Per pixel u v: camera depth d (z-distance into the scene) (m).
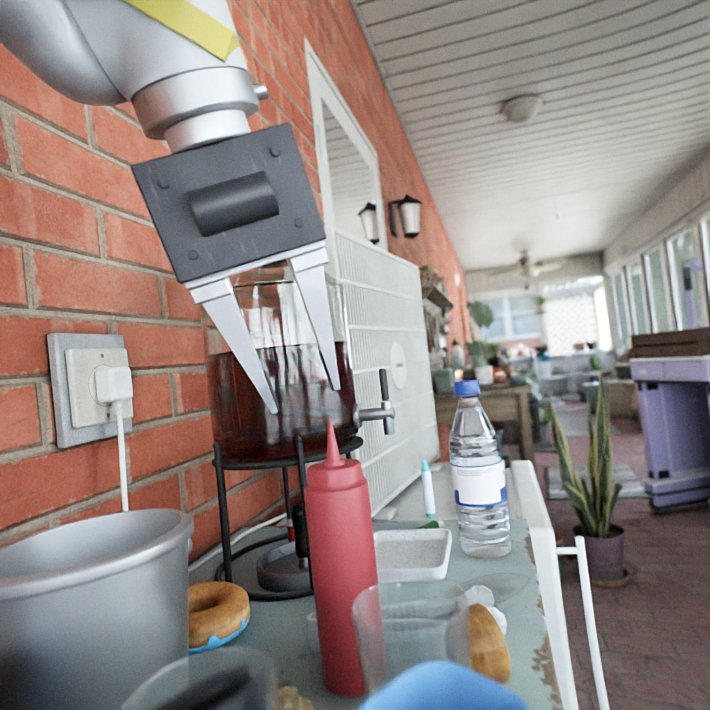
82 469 0.558
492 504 0.616
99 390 0.555
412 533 0.700
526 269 8.508
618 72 3.109
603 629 1.960
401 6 2.304
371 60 2.598
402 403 1.052
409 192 3.462
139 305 0.678
